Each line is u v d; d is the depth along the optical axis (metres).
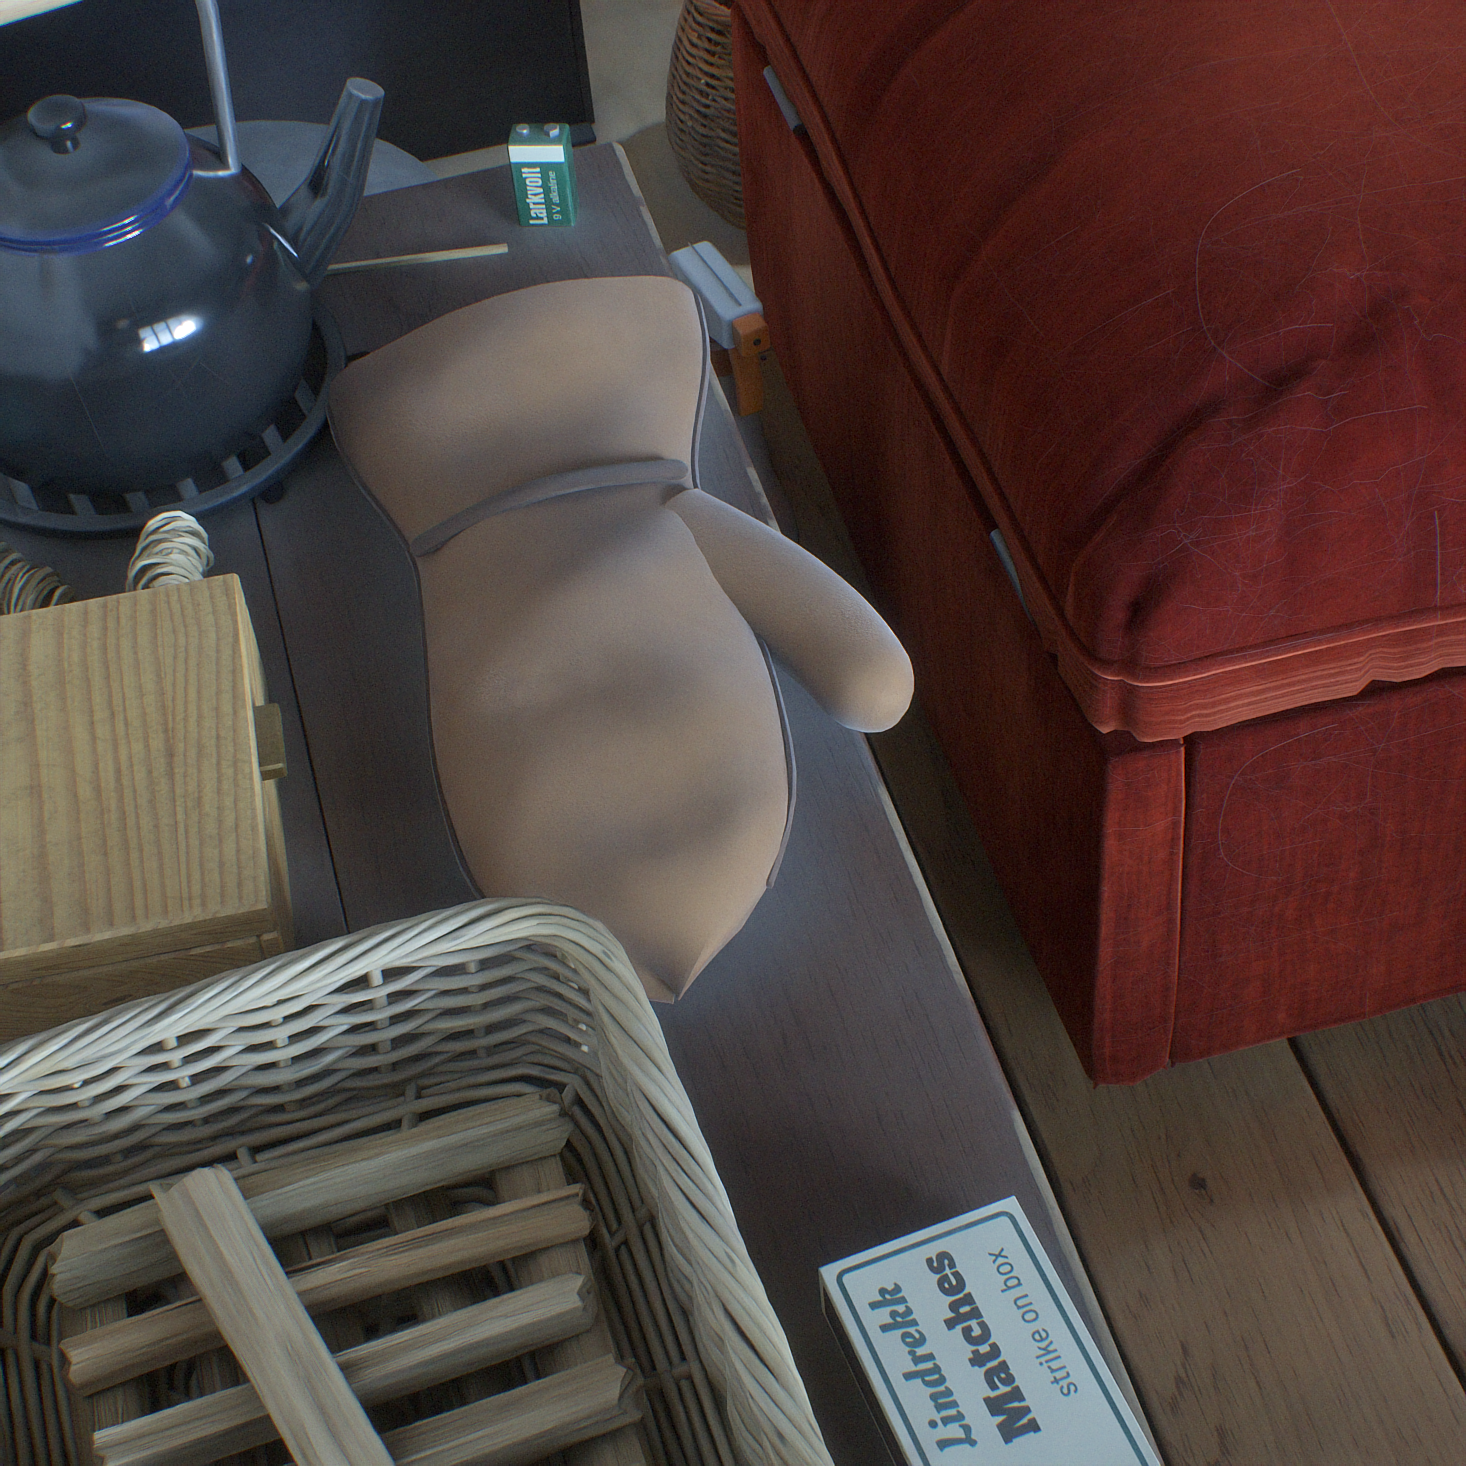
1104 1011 1.343
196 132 1.603
